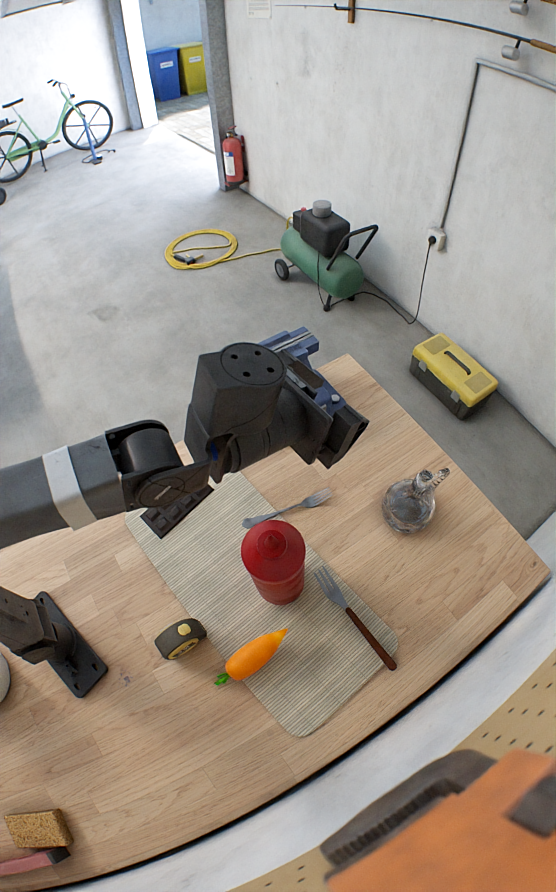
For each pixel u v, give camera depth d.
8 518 0.276
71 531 0.694
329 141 2.060
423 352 1.912
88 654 0.569
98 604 0.625
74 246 2.819
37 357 2.165
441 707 0.461
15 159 3.674
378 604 0.634
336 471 0.765
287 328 2.245
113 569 0.659
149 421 0.364
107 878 0.372
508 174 1.335
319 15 1.504
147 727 0.522
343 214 2.337
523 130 1.168
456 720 0.379
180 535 0.692
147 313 2.336
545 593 0.595
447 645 0.593
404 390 2.012
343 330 2.238
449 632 0.605
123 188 3.364
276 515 0.714
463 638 0.598
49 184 3.623
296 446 0.469
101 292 2.469
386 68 1.457
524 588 0.637
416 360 1.973
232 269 2.555
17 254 2.831
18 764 0.461
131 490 0.336
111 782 0.468
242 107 2.535
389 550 0.683
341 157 2.061
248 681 0.565
